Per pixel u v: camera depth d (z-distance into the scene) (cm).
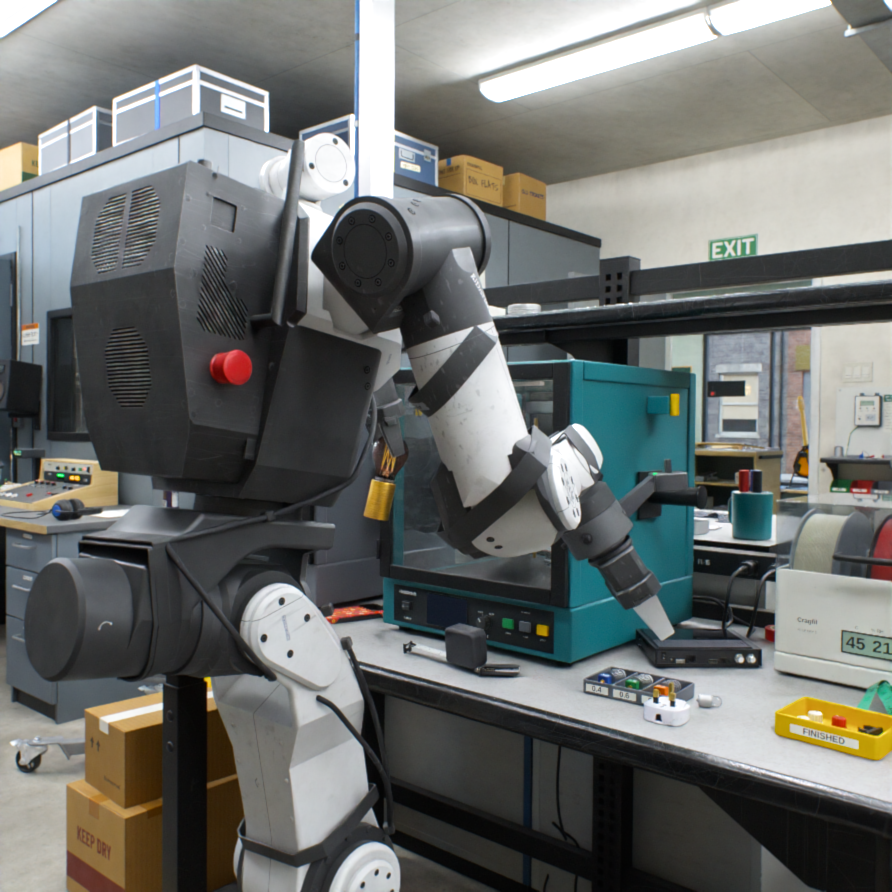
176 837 179.4
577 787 198.8
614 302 183.1
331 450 92.0
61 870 223.3
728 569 162.8
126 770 200.3
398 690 128.1
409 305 82.2
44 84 453.6
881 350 490.9
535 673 130.3
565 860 193.7
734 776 95.0
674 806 183.2
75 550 334.0
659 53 392.3
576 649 132.3
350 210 77.4
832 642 125.0
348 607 170.1
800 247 519.3
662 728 107.1
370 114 240.7
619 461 141.7
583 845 197.9
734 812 102.6
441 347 81.5
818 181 512.2
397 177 452.1
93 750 211.7
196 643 86.0
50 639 79.6
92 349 89.3
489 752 215.4
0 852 232.3
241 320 83.8
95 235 88.6
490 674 127.6
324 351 88.5
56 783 276.8
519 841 201.9
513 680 126.6
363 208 76.4
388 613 156.0
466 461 82.8
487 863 216.1
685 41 378.7
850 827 87.6
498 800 213.7
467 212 85.0
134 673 83.6
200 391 80.4
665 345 583.0
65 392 465.1
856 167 498.4
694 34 372.7
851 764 96.1
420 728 230.5
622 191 596.5
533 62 419.9
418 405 84.1
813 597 126.7
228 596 88.1
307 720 93.8
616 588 110.9
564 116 493.7
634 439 145.3
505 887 213.7
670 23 373.8
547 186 636.6
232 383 80.4
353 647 144.4
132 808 200.8
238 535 88.0
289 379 86.0
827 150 508.7
